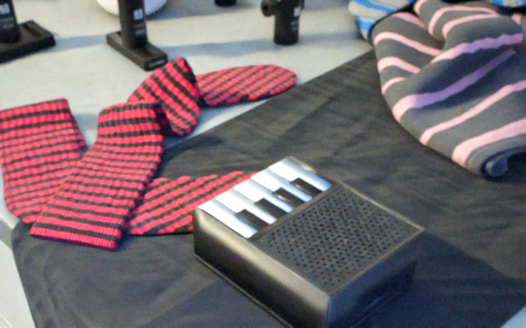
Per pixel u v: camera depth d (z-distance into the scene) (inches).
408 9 24.28
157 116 19.88
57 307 17.34
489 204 17.63
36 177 19.05
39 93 22.86
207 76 22.90
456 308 15.08
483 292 15.41
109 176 18.65
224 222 14.92
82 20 26.91
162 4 26.84
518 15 23.43
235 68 23.22
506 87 20.28
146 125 19.61
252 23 26.11
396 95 20.09
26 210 17.76
